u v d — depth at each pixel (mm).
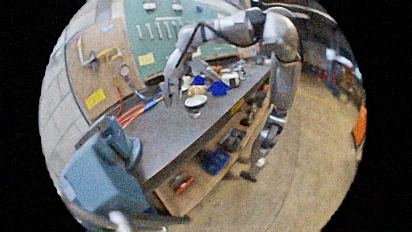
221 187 837
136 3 305
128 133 360
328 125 827
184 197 655
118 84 542
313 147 759
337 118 759
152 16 482
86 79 328
